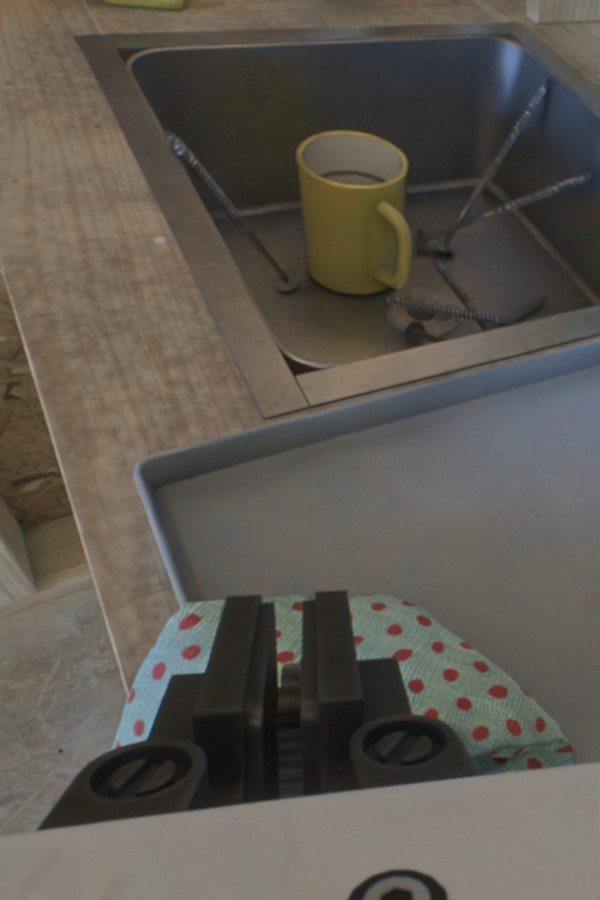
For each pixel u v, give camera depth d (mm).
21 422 1089
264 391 342
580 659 285
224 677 88
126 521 291
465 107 674
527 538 316
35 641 1170
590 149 599
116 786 72
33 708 1109
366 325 582
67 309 355
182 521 291
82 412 319
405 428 341
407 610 262
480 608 291
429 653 249
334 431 325
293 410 339
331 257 570
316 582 285
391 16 626
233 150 599
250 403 339
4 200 395
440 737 84
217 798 79
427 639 253
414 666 244
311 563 290
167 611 272
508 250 678
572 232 655
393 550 300
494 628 287
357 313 589
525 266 667
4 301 945
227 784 81
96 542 284
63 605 1213
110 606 269
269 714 97
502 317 618
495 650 281
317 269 587
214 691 85
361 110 627
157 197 416
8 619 1183
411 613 261
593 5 684
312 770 87
